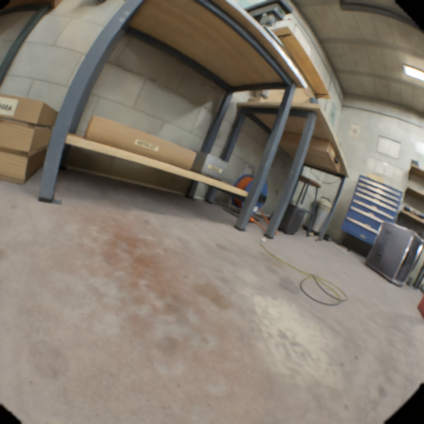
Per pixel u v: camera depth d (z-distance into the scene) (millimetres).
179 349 183
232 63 801
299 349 222
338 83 2168
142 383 120
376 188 1683
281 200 924
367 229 1728
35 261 200
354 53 1344
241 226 875
